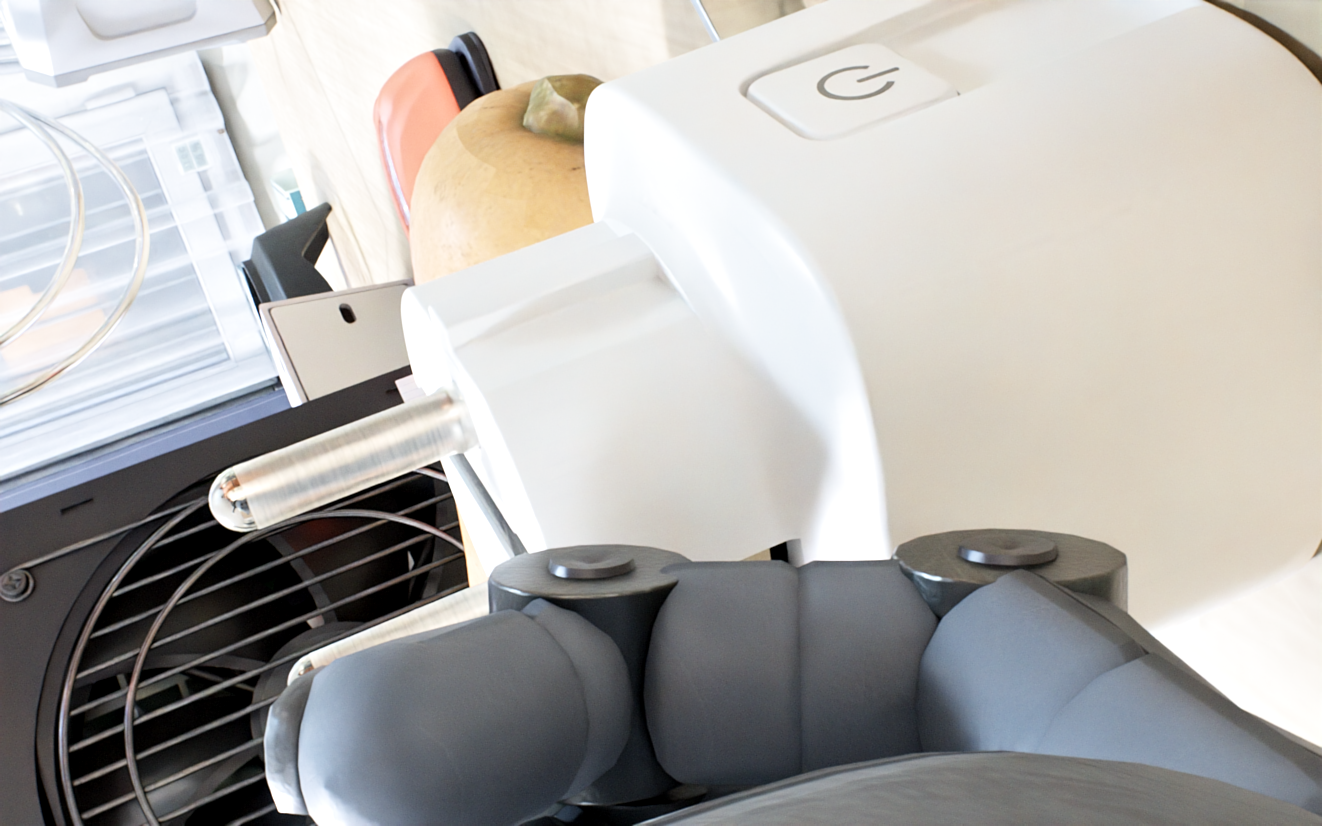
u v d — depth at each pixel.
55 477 2.736
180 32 0.569
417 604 0.343
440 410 0.112
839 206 0.102
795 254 0.100
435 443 0.112
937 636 0.079
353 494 0.367
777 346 0.105
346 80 0.506
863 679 0.080
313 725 0.073
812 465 0.106
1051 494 0.109
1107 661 0.067
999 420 0.103
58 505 0.344
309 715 0.074
